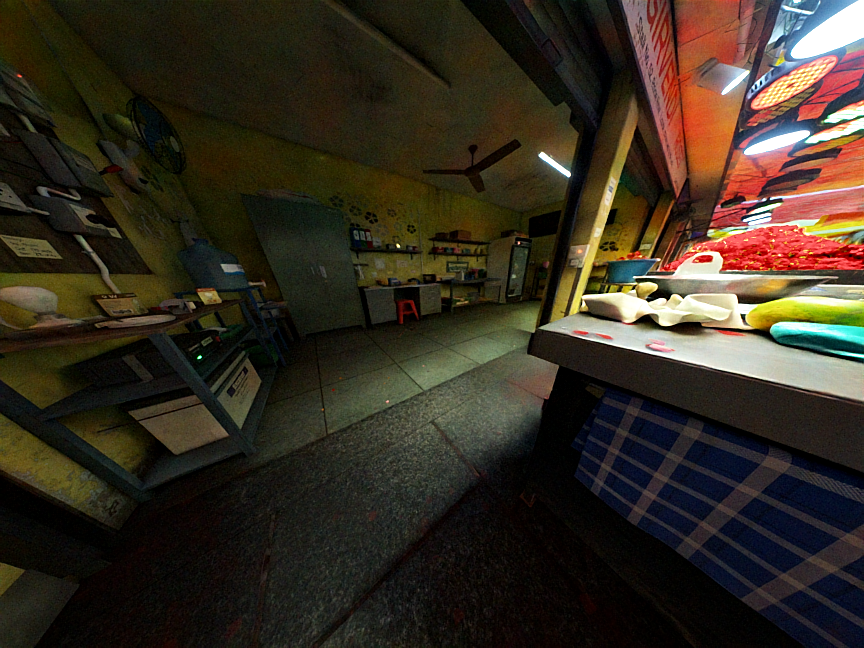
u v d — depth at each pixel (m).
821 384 0.134
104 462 0.532
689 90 1.270
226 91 1.334
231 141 1.634
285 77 1.250
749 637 0.258
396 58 1.156
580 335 0.246
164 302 0.666
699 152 1.948
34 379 0.478
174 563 0.471
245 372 1.015
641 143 1.618
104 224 0.685
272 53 1.114
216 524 0.544
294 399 1.092
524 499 0.584
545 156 2.123
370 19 0.977
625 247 3.056
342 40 1.061
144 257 0.940
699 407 0.172
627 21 0.705
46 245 0.577
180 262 1.204
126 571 0.460
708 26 0.923
